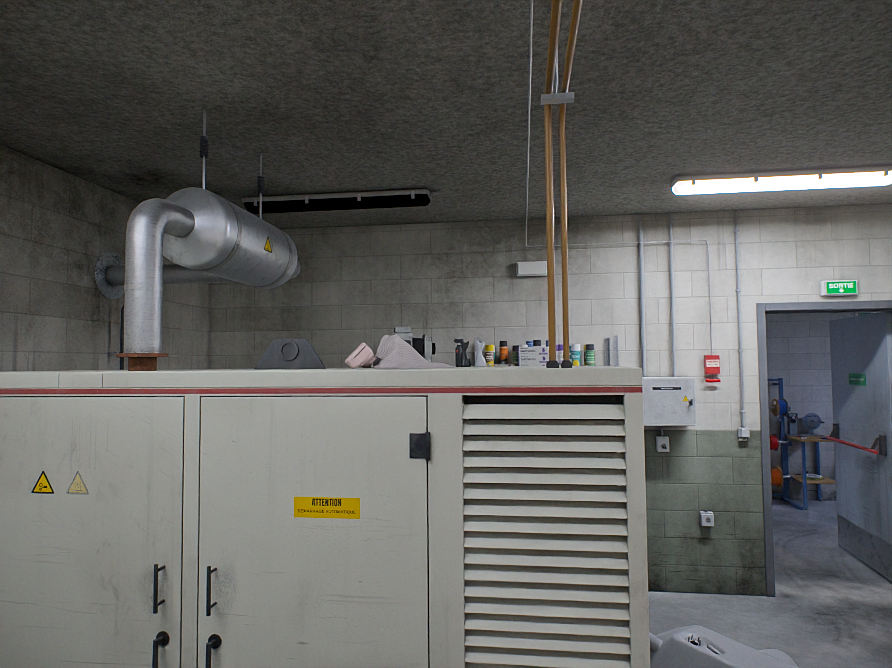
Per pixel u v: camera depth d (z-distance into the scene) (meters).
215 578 1.679
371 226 4.625
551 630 1.552
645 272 4.329
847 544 5.008
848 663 3.193
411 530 1.611
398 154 3.058
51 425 1.771
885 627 3.617
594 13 1.837
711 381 4.184
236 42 1.983
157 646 1.654
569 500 1.559
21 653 1.747
